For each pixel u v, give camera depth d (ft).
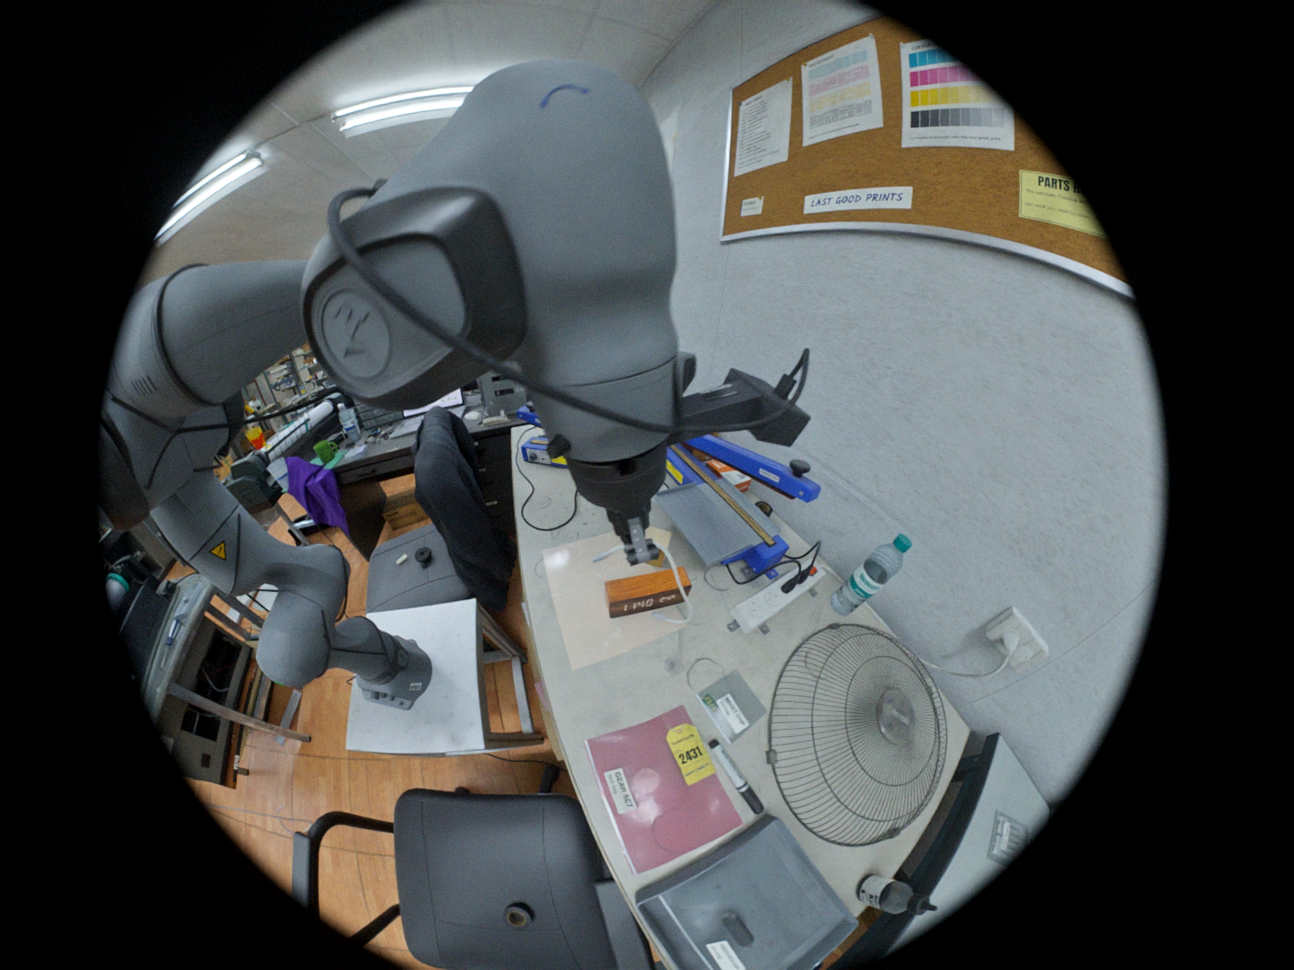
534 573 1.635
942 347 0.774
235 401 0.276
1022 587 0.442
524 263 0.209
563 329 0.282
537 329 0.277
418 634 1.596
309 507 2.155
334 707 1.587
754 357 2.212
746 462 1.686
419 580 2.368
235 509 0.347
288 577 0.563
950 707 0.627
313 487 2.112
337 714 1.536
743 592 1.588
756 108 0.774
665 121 1.632
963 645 0.737
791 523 2.241
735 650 1.266
